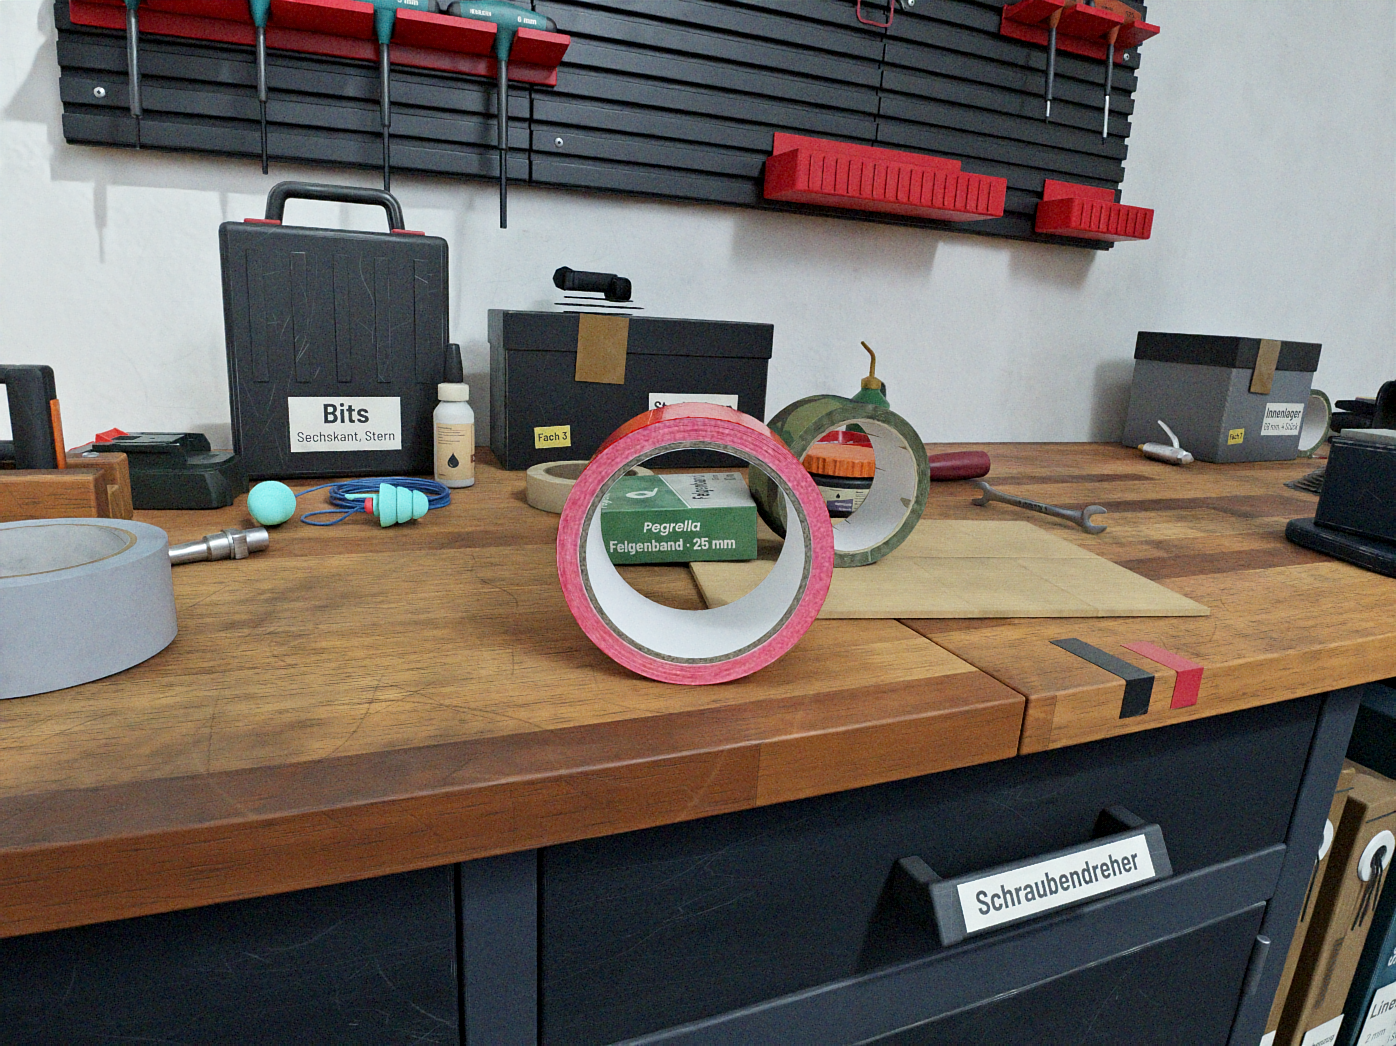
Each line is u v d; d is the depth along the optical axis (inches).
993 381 47.47
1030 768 16.70
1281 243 53.80
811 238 41.18
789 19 37.22
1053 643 16.87
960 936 14.75
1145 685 15.45
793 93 37.81
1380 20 52.51
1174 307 51.48
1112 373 50.81
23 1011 10.56
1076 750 17.10
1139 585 20.54
